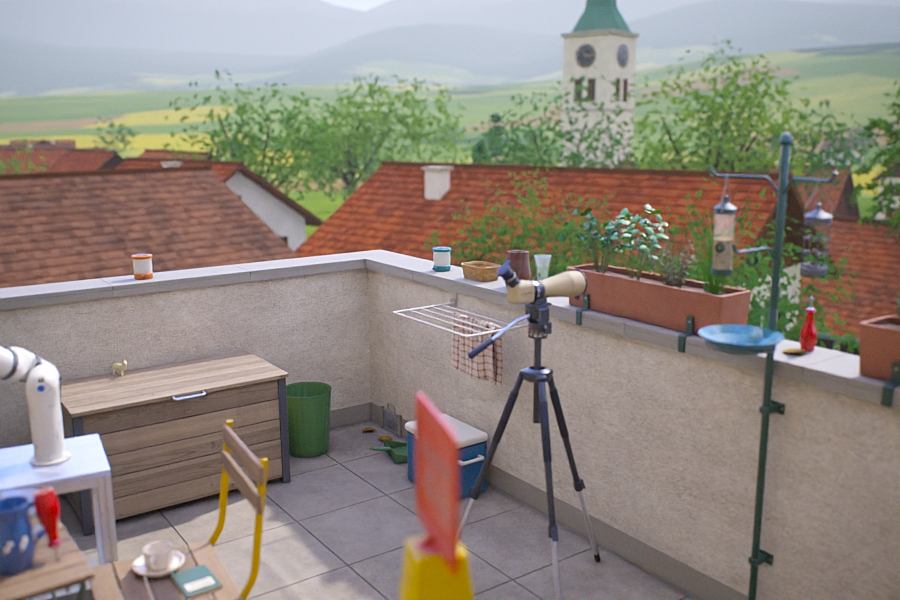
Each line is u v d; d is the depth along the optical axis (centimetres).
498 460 417.4
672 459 324.4
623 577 338.7
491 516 392.6
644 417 333.7
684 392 315.5
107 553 280.0
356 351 506.9
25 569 206.3
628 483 345.4
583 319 351.0
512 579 338.1
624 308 337.4
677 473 323.2
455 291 424.7
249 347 466.3
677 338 311.2
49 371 278.1
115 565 260.1
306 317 483.7
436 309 446.4
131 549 363.6
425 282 446.4
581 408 363.1
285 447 426.7
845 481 266.5
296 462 456.7
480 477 324.9
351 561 352.4
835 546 272.1
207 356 453.0
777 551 290.5
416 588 147.7
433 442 149.2
